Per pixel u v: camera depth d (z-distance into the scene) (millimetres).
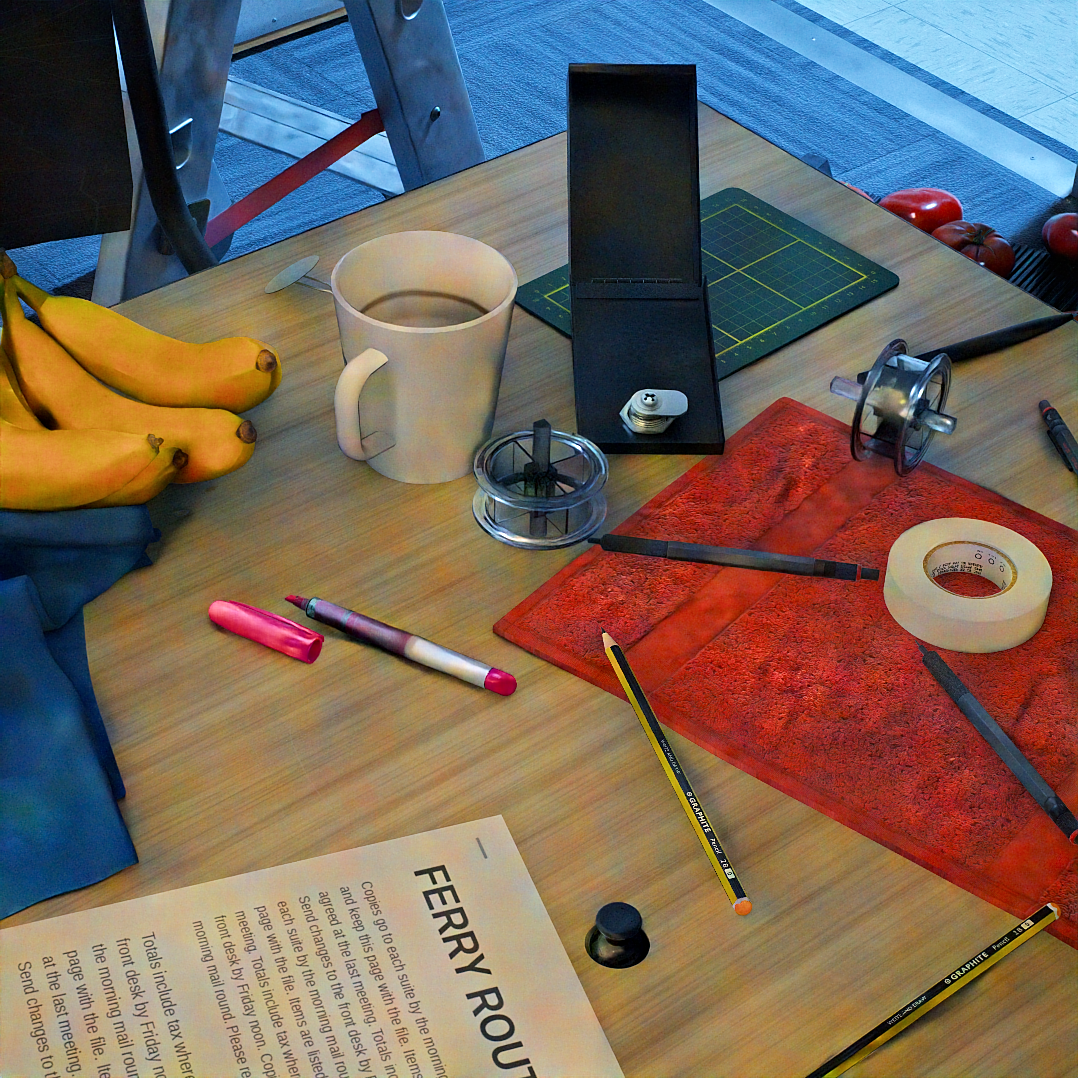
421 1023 940
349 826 1022
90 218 1627
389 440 1182
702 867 1009
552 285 1342
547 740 1066
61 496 1103
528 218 1400
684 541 1169
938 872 1008
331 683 1090
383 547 1165
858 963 971
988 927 988
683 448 1216
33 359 1200
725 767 1056
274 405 1252
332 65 3075
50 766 997
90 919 976
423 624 1123
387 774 1046
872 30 3192
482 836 1018
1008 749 1051
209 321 1309
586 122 1357
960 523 1154
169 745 1056
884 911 993
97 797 996
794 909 993
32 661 1045
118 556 1144
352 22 2083
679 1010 950
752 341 1306
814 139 2966
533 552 1166
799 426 1244
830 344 1310
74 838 995
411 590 1141
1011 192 2882
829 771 1050
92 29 1555
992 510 1195
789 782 1044
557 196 1420
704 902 994
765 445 1230
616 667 1088
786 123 2994
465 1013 945
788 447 1230
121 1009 941
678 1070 927
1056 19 3231
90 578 1131
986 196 2873
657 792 1043
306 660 1093
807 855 1017
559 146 1465
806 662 1104
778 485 1205
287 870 1000
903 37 3179
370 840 1016
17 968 956
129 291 1911
